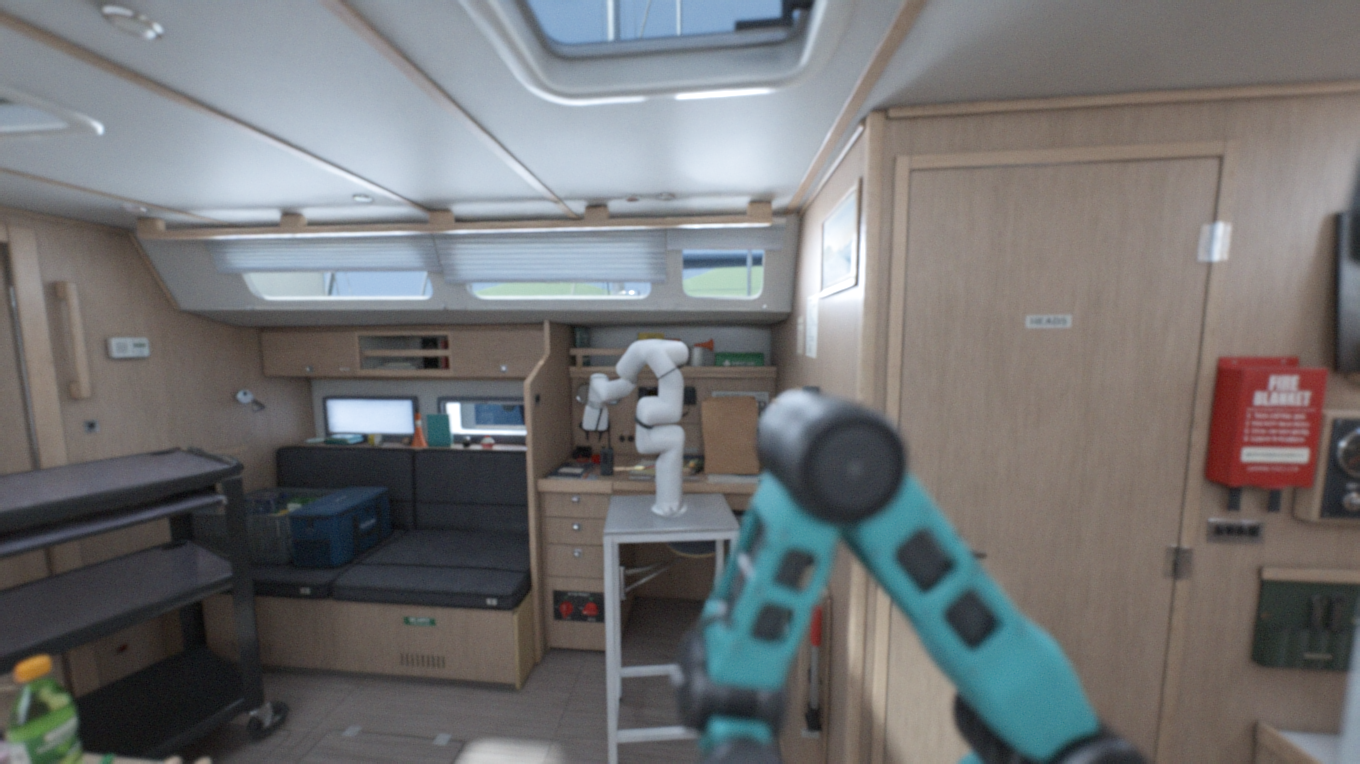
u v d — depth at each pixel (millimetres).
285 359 2357
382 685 1826
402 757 1509
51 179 1266
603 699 1747
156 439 1922
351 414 2629
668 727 1619
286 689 1808
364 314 2017
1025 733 363
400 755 1516
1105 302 897
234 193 1394
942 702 1013
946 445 957
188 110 897
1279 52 737
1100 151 869
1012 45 715
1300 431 847
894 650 1013
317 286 2727
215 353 2149
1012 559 966
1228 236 860
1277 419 849
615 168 1213
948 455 958
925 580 359
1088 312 902
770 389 2254
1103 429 921
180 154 1105
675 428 1490
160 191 1371
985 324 925
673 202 1514
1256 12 646
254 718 1557
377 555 2039
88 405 1712
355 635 1852
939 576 359
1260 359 880
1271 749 923
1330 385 875
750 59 782
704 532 1395
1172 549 928
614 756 1445
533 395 1869
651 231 1703
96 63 735
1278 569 905
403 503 2368
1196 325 884
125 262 1819
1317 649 902
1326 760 879
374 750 1535
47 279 1606
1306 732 943
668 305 1864
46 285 1603
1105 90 847
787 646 346
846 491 322
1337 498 859
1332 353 869
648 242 1724
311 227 1612
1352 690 314
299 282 2608
